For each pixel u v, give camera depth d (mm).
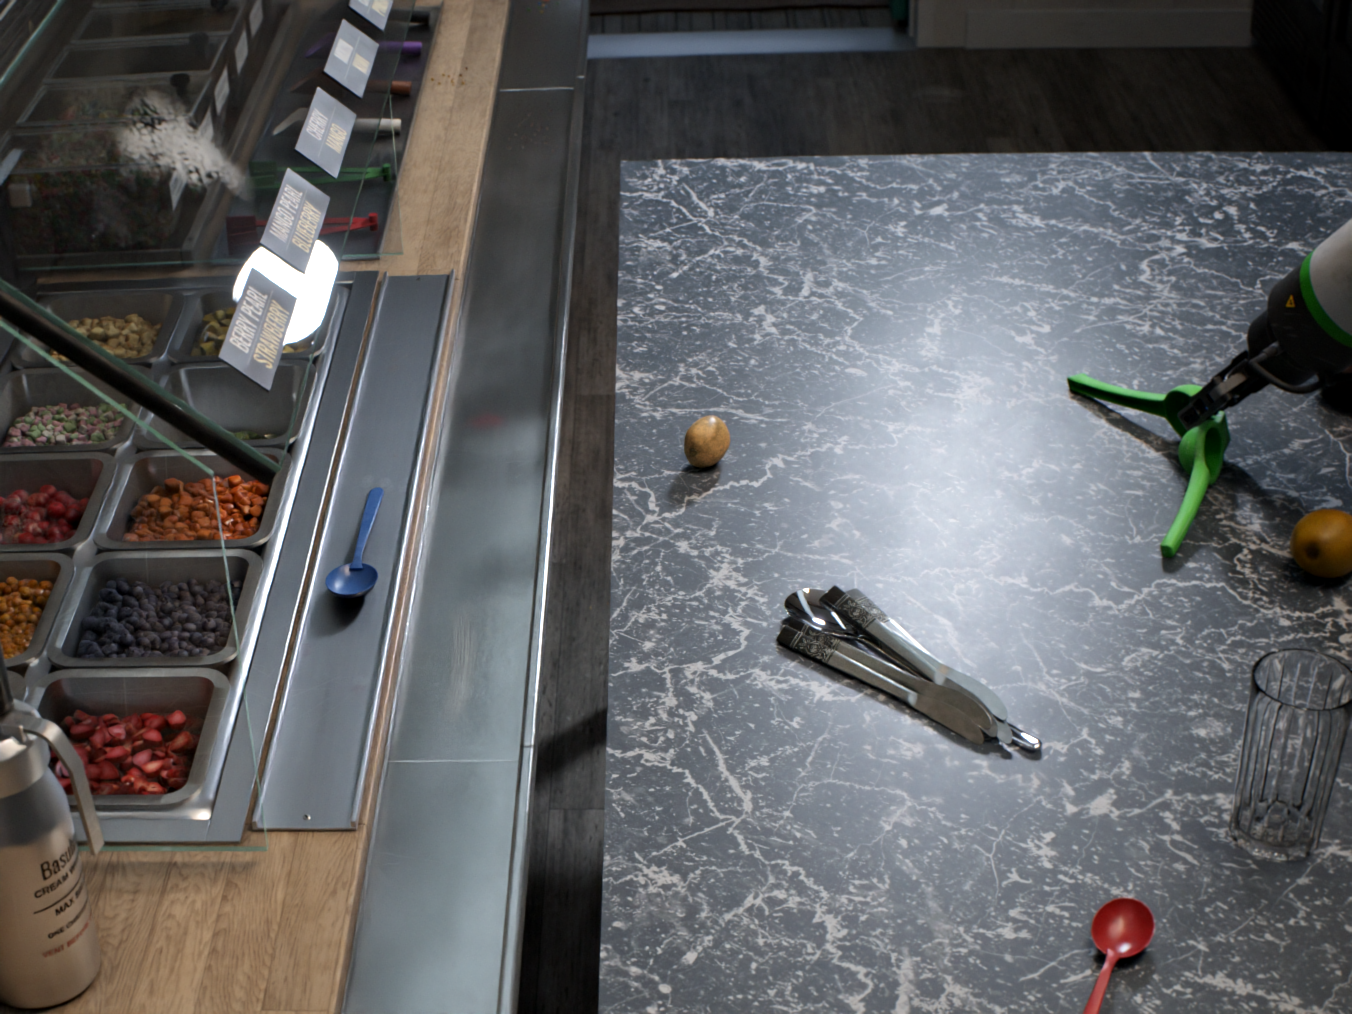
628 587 1934
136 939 1479
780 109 5073
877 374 2225
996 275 2397
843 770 1698
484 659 1766
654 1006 1502
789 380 2227
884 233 2507
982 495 2016
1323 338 1827
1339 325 1804
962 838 1620
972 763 1692
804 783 1689
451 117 2688
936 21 5325
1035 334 2274
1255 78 5076
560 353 2164
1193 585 1869
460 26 2977
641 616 1895
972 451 2083
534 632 1765
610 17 5701
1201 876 1562
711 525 2008
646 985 1520
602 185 4767
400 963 1480
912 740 1722
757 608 1891
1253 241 2430
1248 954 1492
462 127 2657
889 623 1830
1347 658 1764
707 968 1529
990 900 1561
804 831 1642
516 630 1797
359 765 1613
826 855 1617
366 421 2046
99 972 1454
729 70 5314
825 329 2316
